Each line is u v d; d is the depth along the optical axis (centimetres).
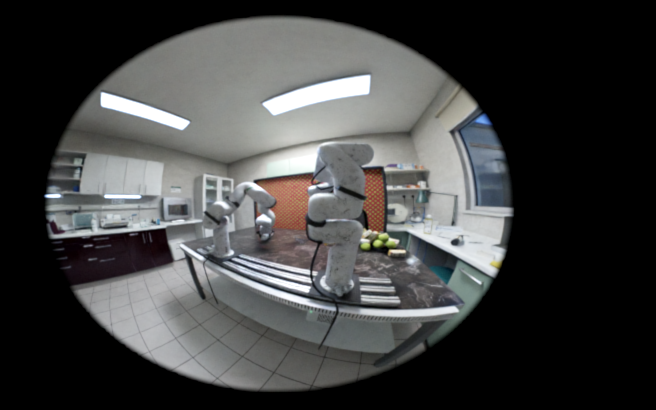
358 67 41.4
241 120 134.8
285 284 38.5
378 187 105.3
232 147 220.0
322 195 31.6
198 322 53.7
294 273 48.9
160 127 109.6
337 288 29.6
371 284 32.7
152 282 89.7
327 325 46.4
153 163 136.0
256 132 170.8
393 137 133.2
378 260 51.9
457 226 51.3
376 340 24.1
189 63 32.8
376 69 37.5
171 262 137.8
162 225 137.3
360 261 54.9
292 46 29.8
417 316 11.6
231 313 72.6
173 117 95.8
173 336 31.0
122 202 113.1
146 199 149.5
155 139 134.4
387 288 26.5
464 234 40.1
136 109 58.0
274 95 90.7
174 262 155.8
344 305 25.9
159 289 82.0
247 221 281.1
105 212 88.3
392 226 111.5
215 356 24.3
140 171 119.9
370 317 18.9
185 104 82.8
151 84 38.6
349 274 31.0
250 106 107.4
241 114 121.4
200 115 109.3
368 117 112.3
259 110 116.4
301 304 30.3
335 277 31.9
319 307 26.9
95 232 55.2
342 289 30.4
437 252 67.8
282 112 118.4
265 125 151.9
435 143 73.3
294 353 32.5
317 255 70.0
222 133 163.2
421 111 66.8
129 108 51.3
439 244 43.6
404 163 130.8
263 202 64.3
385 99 71.7
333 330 41.0
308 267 55.4
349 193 26.6
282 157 234.0
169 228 184.5
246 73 57.6
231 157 274.4
